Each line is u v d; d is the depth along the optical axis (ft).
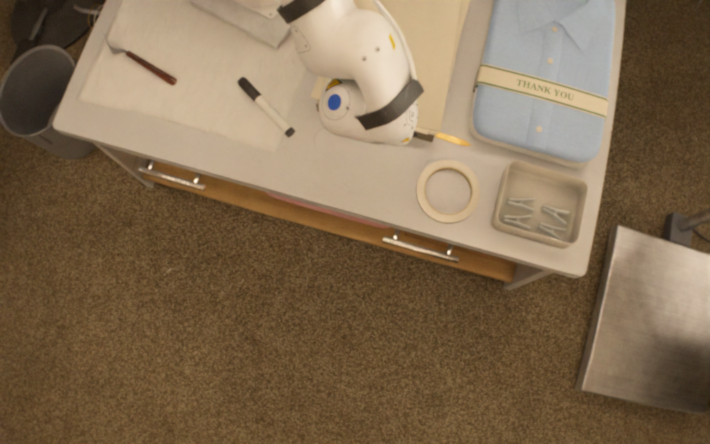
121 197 5.116
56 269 4.992
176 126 3.438
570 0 3.366
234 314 4.913
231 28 3.558
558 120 3.265
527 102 3.284
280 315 4.910
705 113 5.243
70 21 5.414
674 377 4.502
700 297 4.633
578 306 4.899
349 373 4.813
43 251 5.024
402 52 2.337
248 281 4.966
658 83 5.302
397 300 4.927
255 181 3.368
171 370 4.821
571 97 3.272
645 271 4.687
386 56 2.251
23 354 4.836
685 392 4.472
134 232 5.054
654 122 5.222
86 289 4.956
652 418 4.686
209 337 4.876
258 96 3.405
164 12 3.591
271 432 4.720
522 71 3.310
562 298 4.914
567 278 4.947
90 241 5.040
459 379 4.794
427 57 3.365
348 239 5.029
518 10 3.357
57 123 3.455
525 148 3.282
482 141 3.404
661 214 5.048
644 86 5.294
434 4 3.434
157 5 3.602
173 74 3.502
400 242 3.548
